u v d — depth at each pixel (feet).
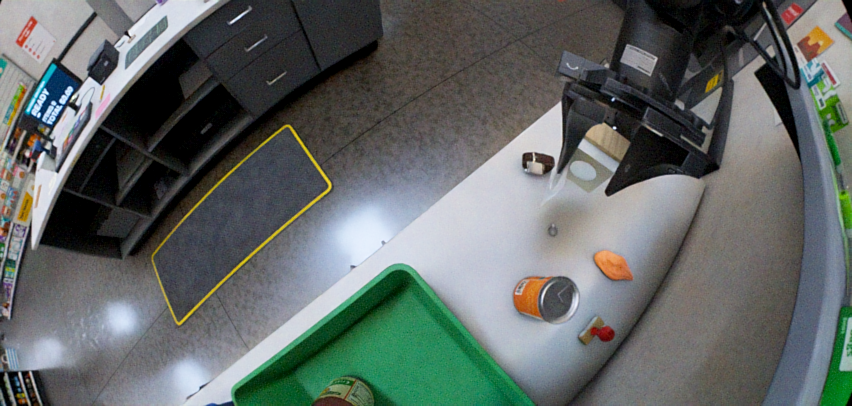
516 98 5.395
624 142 1.754
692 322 0.996
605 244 1.601
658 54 0.360
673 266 1.549
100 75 1.926
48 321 3.146
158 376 3.600
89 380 3.034
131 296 4.034
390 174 4.896
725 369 0.570
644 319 1.431
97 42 4.357
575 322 1.472
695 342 0.872
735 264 0.921
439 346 1.428
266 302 4.262
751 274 0.747
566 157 0.686
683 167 0.380
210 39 2.727
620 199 1.685
